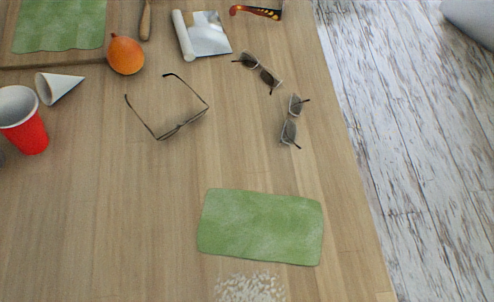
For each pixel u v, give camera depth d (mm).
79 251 772
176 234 793
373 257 780
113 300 729
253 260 771
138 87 973
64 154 877
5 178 845
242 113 942
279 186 851
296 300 737
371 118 2076
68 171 856
